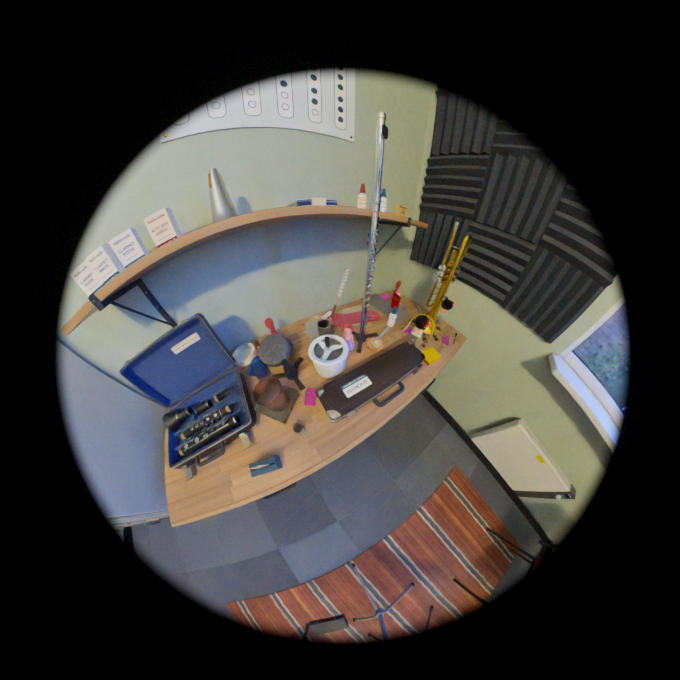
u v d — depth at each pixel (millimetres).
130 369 174
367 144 208
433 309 532
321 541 483
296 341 569
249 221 188
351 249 552
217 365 392
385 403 378
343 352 409
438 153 215
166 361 260
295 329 619
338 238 483
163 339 219
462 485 636
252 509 573
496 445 530
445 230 447
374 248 296
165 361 257
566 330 182
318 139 163
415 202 476
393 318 589
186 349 296
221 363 400
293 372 435
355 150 220
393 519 571
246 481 244
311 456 305
